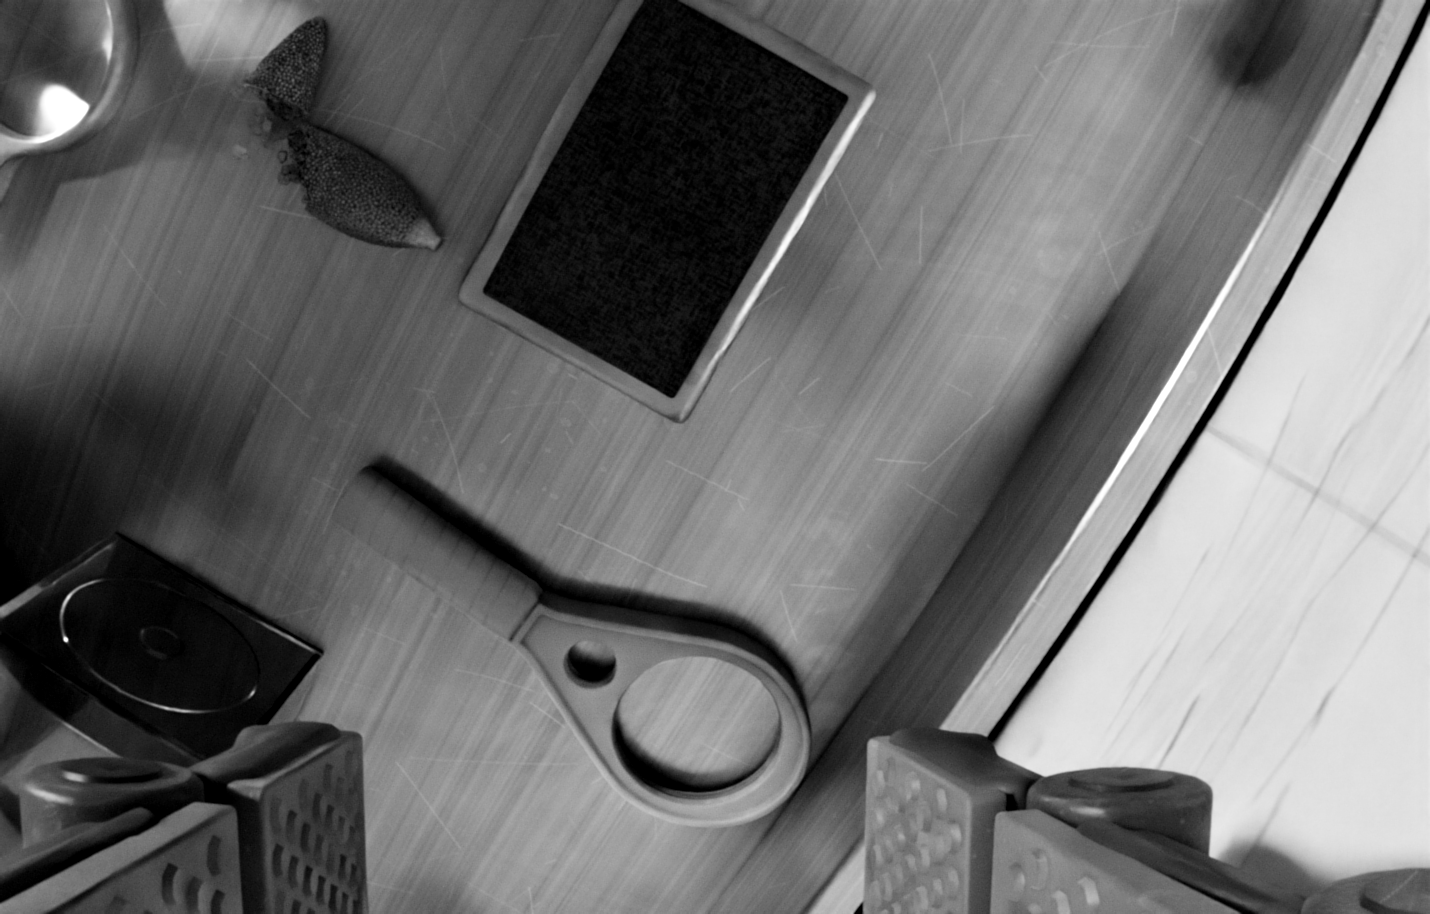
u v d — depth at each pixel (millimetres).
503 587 301
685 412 290
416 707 325
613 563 313
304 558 314
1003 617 259
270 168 287
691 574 313
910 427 302
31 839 73
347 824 109
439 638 319
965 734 117
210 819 73
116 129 284
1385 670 149
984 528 301
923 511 308
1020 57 278
